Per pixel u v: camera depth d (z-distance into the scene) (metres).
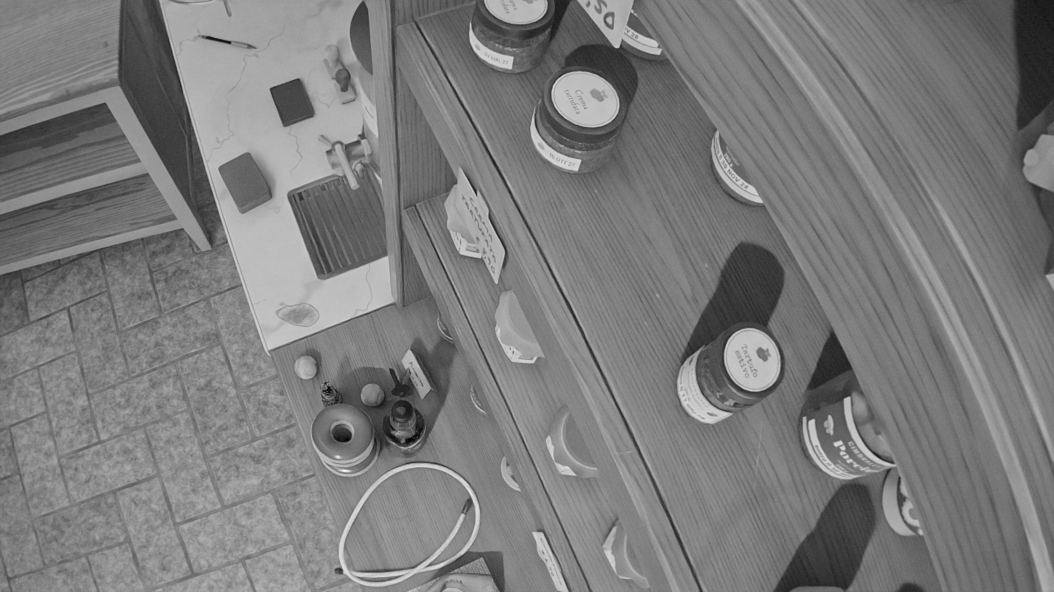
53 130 1.666
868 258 0.158
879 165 0.149
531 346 0.695
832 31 0.165
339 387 1.105
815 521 0.399
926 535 0.158
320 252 1.220
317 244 1.225
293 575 1.824
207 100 1.304
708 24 0.188
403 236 0.909
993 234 0.142
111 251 2.172
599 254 0.467
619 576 0.668
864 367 0.172
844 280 0.171
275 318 1.145
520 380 0.763
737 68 0.184
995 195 0.147
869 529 0.395
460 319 0.788
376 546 1.016
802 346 0.444
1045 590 0.110
